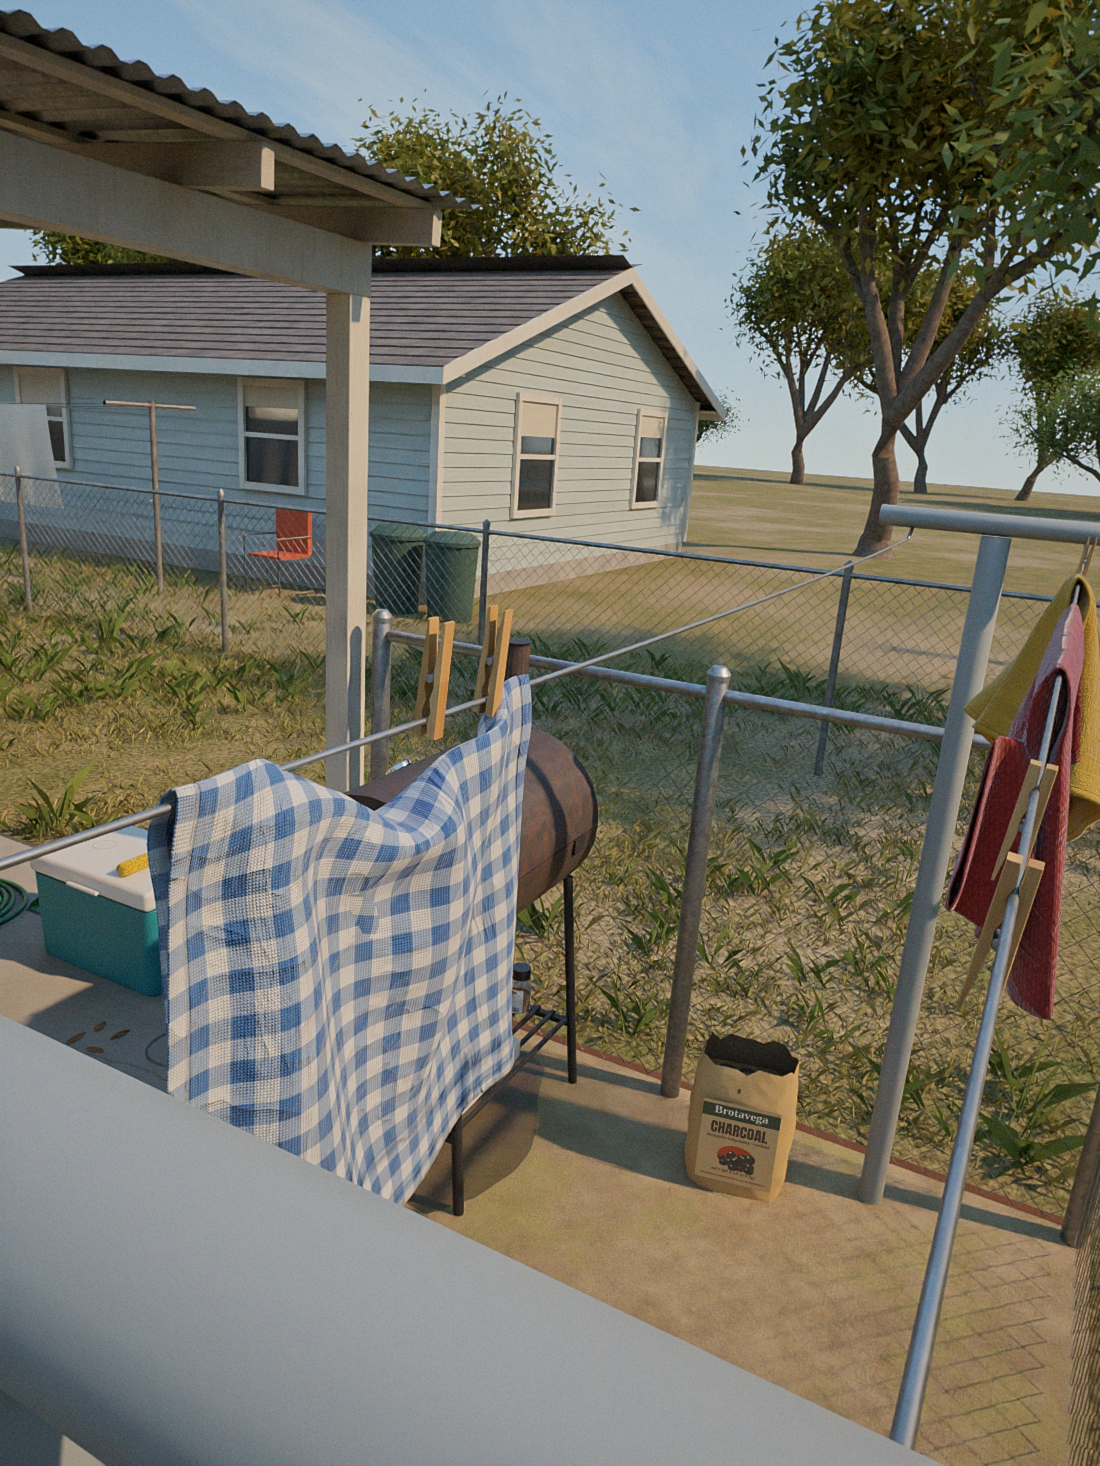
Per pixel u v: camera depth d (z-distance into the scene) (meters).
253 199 2.856
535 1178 2.588
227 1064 0.512
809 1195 2.593
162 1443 0.121
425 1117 0.695
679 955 2.814
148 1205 0.136
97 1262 0.131
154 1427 0.121
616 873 4.421
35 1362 0.131
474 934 0.730
